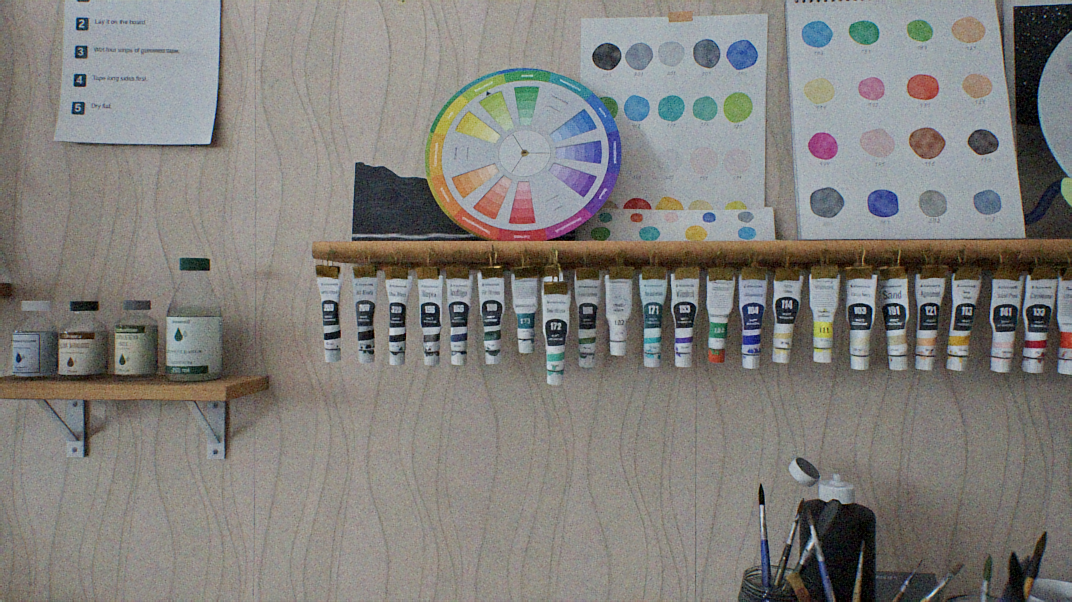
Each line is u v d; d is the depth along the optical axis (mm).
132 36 933
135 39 932
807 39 844
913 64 827
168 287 934
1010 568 475
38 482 949
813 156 812
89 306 876
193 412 880
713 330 763
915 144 806
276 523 925
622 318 770
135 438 939
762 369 877
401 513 913
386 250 800
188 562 934
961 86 816
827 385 871
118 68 932
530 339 783
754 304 758
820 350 756
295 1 919
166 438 936
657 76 883
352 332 916
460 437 906
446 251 795
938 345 861
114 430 941
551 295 745
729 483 881
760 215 871
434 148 870
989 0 838
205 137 912
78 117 933
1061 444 852
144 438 938
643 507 889
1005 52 848
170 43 929
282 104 921
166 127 924
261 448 926
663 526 887
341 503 918
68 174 944
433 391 909
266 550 926
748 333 758
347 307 916
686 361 766
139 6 933
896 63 829
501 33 899
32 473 950
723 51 876
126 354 858
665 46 883
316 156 918
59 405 946
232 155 927
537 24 896
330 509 920
